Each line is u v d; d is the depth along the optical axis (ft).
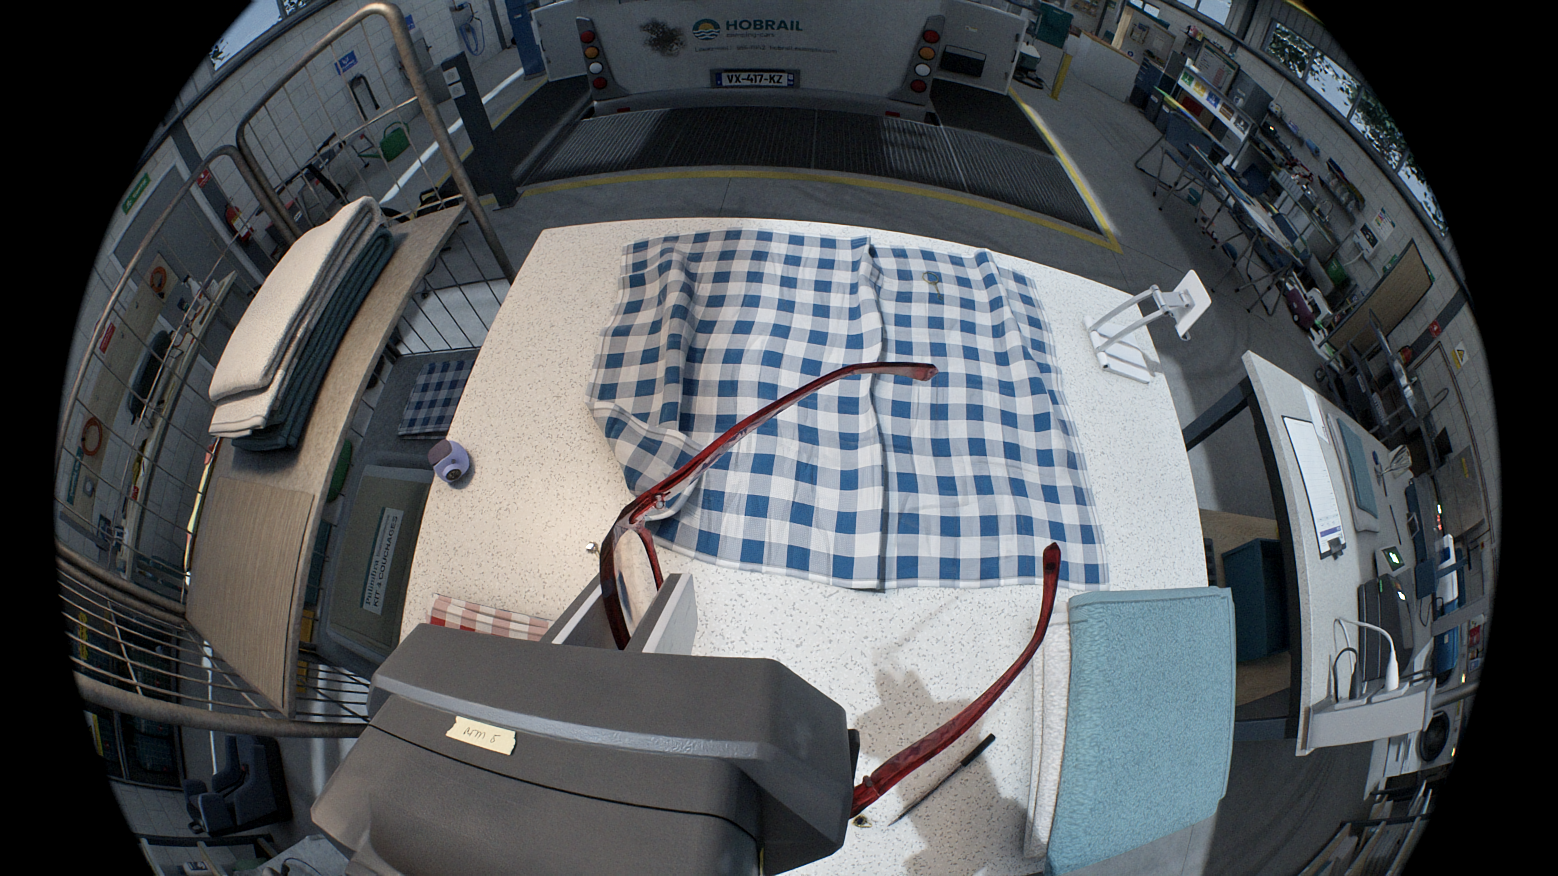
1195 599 1.140
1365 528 1.558
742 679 0.282
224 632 0.955
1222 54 5.492
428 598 1.430
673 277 1.850
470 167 7.480
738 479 1.648
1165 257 6.724
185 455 4.713
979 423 1.740
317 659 2.184
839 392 1.768
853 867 1.215
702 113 7.675
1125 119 10.262
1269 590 3.685
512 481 1.643
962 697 1.409
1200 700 1.011
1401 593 0.963
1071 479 1.642
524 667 0.281
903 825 1.264
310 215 7.527
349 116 6.907
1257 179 4.713
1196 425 2.860
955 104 8.396
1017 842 1.217
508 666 0.279
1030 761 1.321
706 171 6.738
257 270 6.123
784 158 6.919
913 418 1.738
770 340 1.839
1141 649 1.080
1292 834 2.737
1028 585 1.533
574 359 1.827
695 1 5.534
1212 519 4.059
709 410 1.737
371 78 6.729
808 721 0.275
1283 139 5.990
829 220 6.247
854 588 1.532
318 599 4.220
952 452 1.695
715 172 6.721
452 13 8.118
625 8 5.504
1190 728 0.984
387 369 5.429
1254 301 6.768
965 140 7.551
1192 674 1.050
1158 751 0.967
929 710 1.397
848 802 0.253
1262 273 7.459
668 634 0.408
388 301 1.513
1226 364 5.800
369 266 1.510
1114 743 0.988
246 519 1.143
